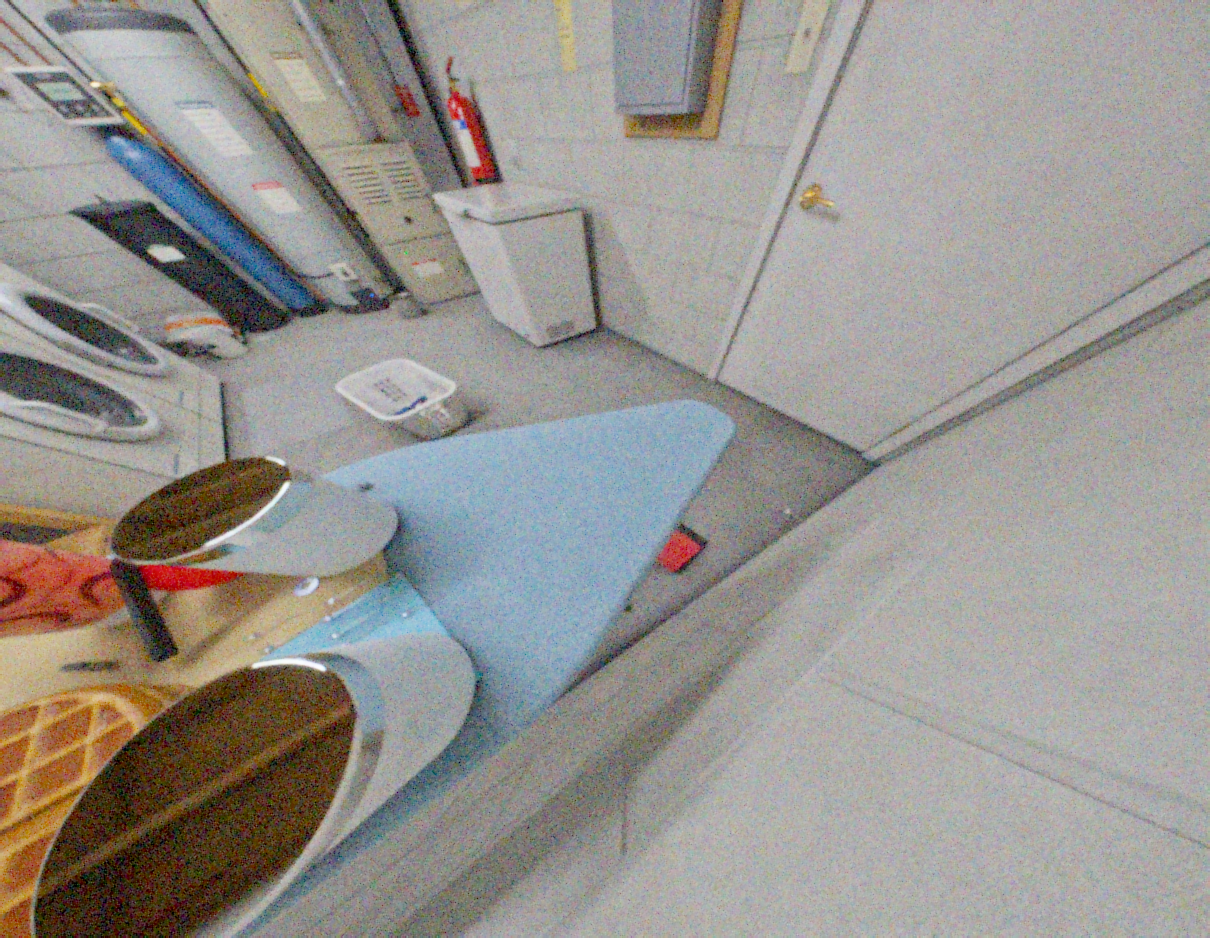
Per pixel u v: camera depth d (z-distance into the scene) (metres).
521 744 0.606
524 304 1.669
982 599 0.202
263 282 2.191
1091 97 0.520
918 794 0.123
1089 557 0.180
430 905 0.267
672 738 0.278
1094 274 0.629
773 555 0.845
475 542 0.257
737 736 0.225
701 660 0.422
